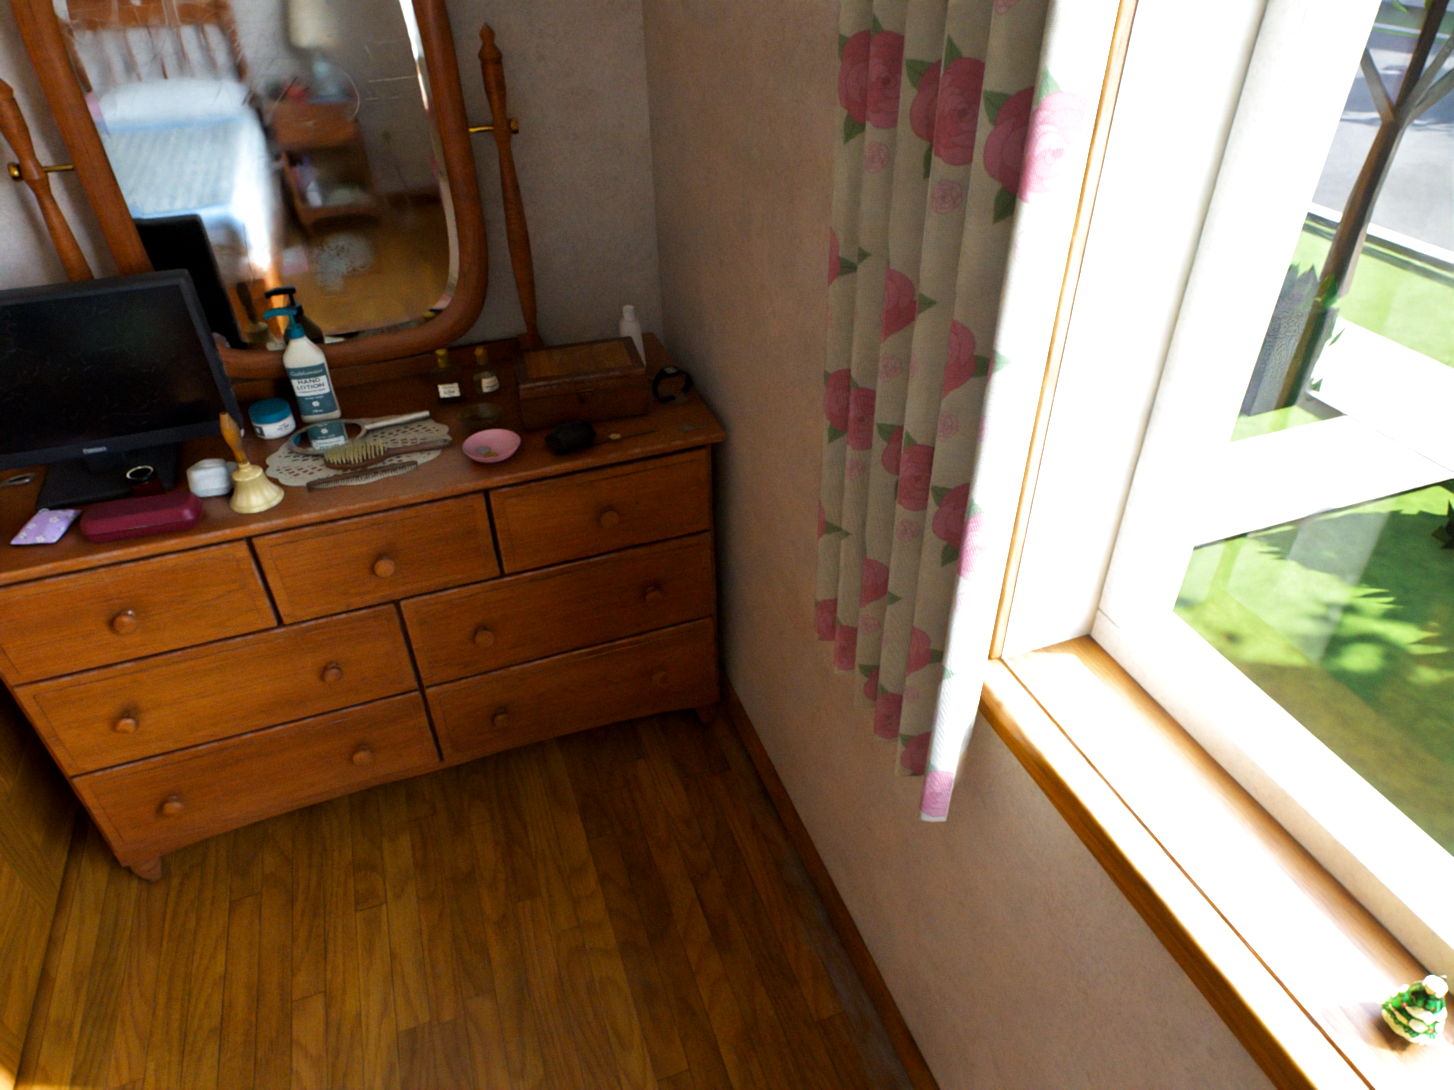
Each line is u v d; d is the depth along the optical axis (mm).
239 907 1907
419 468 1675
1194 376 855
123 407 1589
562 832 2028
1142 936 922
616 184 1926
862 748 1522
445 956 1814
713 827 2030
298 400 1779
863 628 1105
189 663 1664
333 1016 1729
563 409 1757
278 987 1775
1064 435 894
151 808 1806
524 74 1762
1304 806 847
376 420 1811
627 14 1765
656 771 2152
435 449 1714
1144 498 947
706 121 1573
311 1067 1661
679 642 2029
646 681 2060
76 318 1495
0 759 1825
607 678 2017
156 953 1835
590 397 1755
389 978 1782
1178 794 903
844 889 1771
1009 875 1148
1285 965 771
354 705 1845
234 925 1876
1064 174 643
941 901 1358
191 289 1529
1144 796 902
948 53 703
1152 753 943
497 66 1631
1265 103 732
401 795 2115
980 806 1180
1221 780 916
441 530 1686
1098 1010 1027
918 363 846
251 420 1753
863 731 1501
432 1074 1646
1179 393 874
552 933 1845
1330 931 793
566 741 2228
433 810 2081
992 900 1206
